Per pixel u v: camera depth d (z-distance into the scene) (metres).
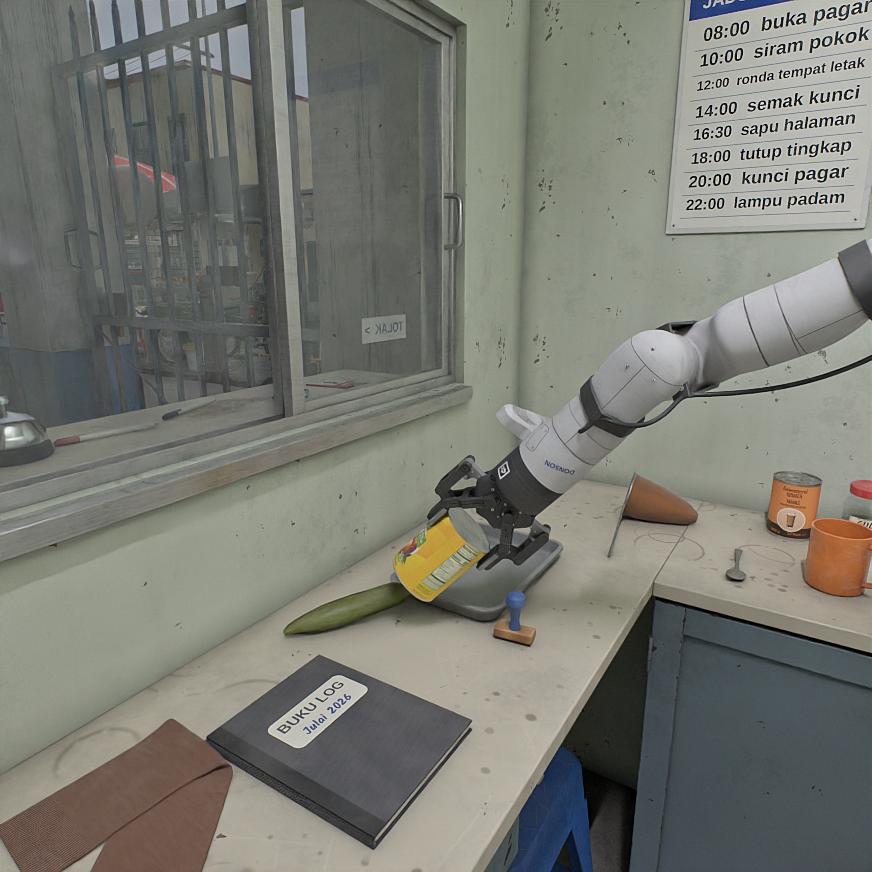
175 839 0.512
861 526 0.915
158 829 0.521
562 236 1.305
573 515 1.191
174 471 0.696
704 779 0.976
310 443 0.847
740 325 0.554
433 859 0.497
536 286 1.360
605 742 1.517
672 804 1.015
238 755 0.587
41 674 0.602
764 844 0.946
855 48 0.984
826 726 0.861
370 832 0.506
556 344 1.364
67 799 0.551
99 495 0.627
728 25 1.067
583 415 0.642
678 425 1.261
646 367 0.585
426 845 0.509
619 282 1.263
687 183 1.153
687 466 1.269
